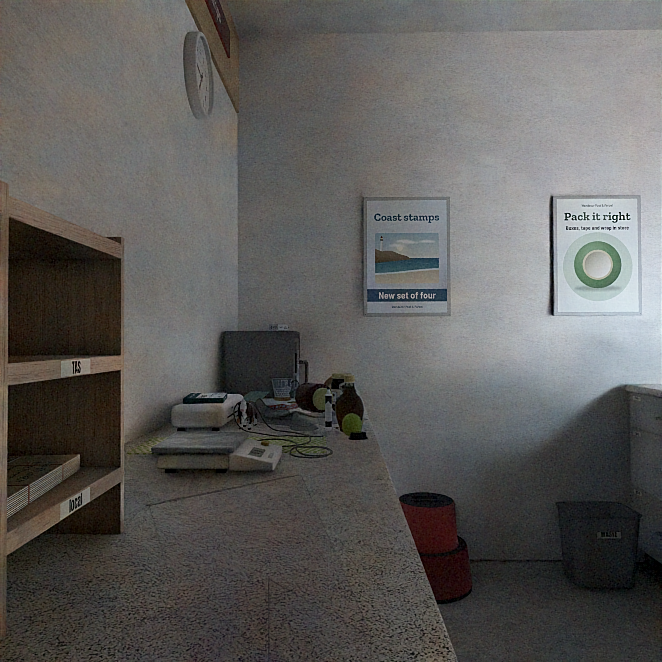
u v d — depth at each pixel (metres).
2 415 0.493
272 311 3.009
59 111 1.104
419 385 2.991
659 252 2.983
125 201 1.442
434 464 2.983
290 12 2.833
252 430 1.620
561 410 2.977
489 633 2.226
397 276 2.983
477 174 3.005
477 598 2.526
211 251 2.405
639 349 2.976
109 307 0.761
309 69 3.027
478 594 2.566
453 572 2.502
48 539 0.739
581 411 2.976
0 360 0.490
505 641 2.166
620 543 2.604
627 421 2.971
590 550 2.608
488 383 2.985
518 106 3.007
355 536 0.746
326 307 3.005
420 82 3.017
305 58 3.029
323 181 3.016
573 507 2.834
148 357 1.610
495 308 2.991
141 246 1.557
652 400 2.738
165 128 1.776
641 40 3.003
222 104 2.643
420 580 0.609
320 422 1.761
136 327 1.516
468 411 2.985
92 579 0.615
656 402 2.704
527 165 3.001
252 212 3.019
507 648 2.117
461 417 2.985
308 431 1.599
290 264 3.012
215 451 1.082
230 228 2.825
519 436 2.978
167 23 1.801
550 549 2.966
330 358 3.000
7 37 0.932
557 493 2.971
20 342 0.762
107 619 0.526
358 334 3.000
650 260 2.983
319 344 3.002
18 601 0.563
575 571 2.641
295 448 1.316
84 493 0.649
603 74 3.003
